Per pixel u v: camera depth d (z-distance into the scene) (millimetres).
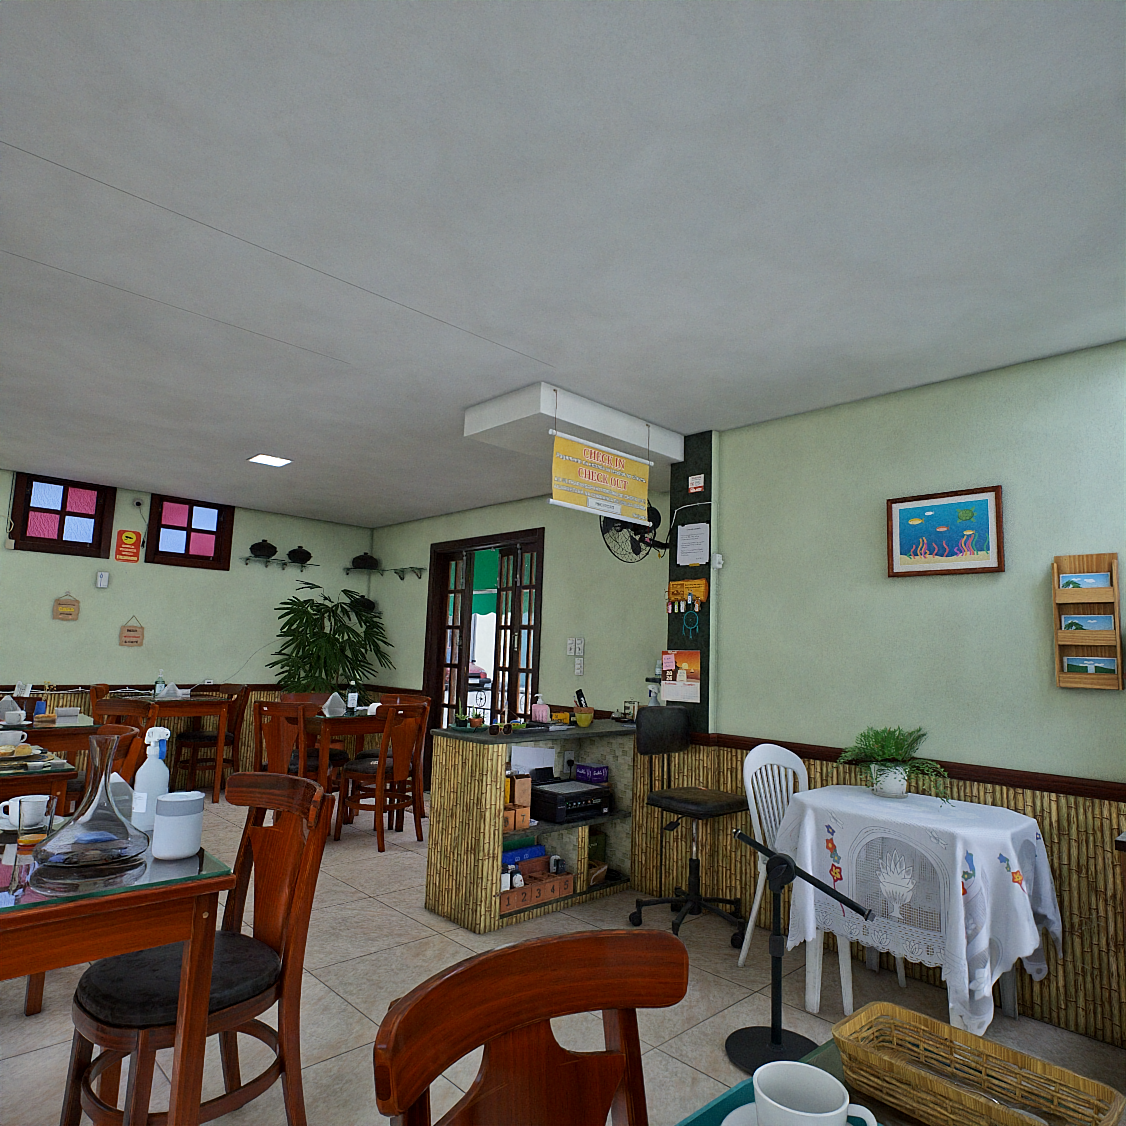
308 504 6228
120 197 1973
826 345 2739
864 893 2685
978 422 2927
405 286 2405
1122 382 2596
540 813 3643
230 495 5961
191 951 1392
